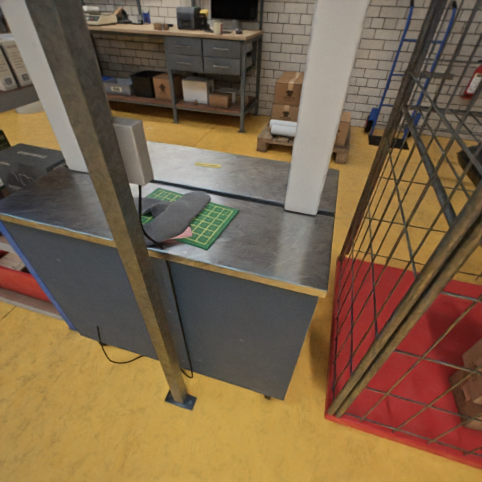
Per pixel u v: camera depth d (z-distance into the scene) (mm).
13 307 1417
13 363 1206
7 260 1405
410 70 871
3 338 1291
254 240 677
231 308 731
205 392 1140
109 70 4007
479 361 846
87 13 3044
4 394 1114
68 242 752
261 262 622
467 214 373
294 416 1083
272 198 820
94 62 363
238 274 612
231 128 3385
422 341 1110
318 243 675
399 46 2736
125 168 467
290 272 602
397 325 547
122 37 3675
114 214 489
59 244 771
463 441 860
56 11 304
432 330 1148
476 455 834
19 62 876
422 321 1179
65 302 1012
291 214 762
